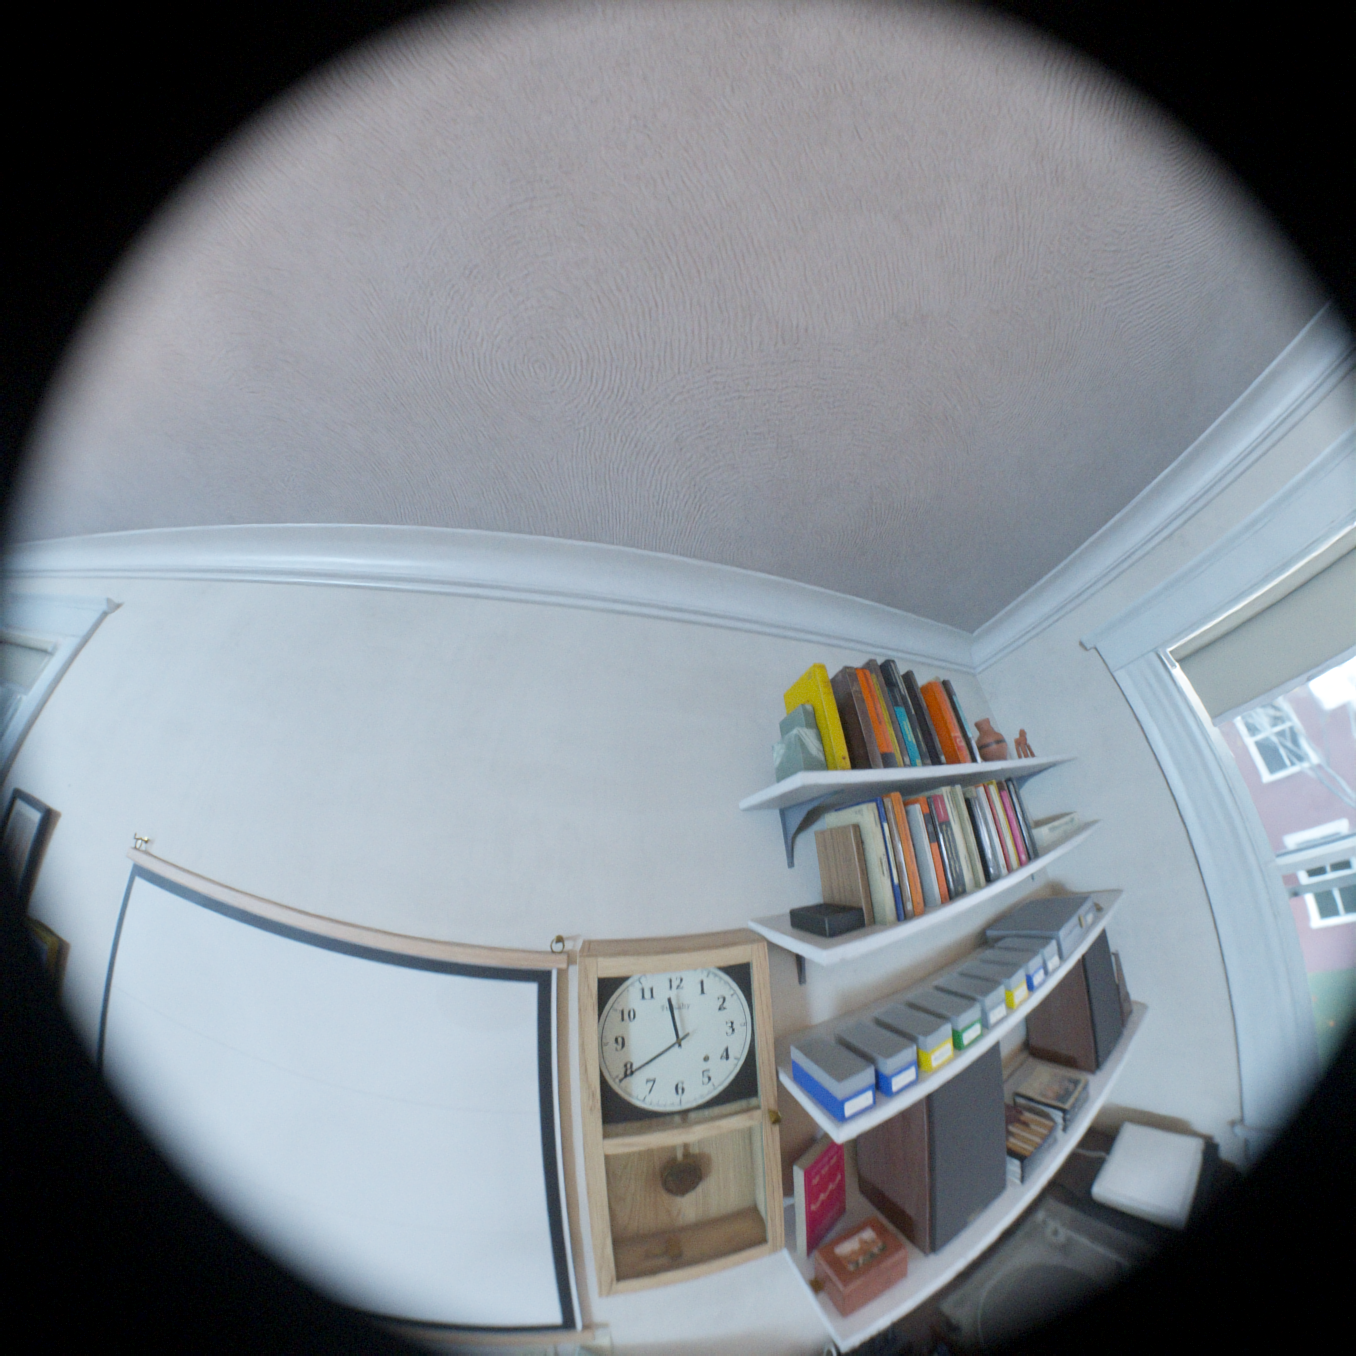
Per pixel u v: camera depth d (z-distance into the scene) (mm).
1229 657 360
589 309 331
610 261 276
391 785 447
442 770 496
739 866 576
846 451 563
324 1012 214
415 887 384
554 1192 181
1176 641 498
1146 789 543
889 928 348
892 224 221
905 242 239
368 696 502
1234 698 345
